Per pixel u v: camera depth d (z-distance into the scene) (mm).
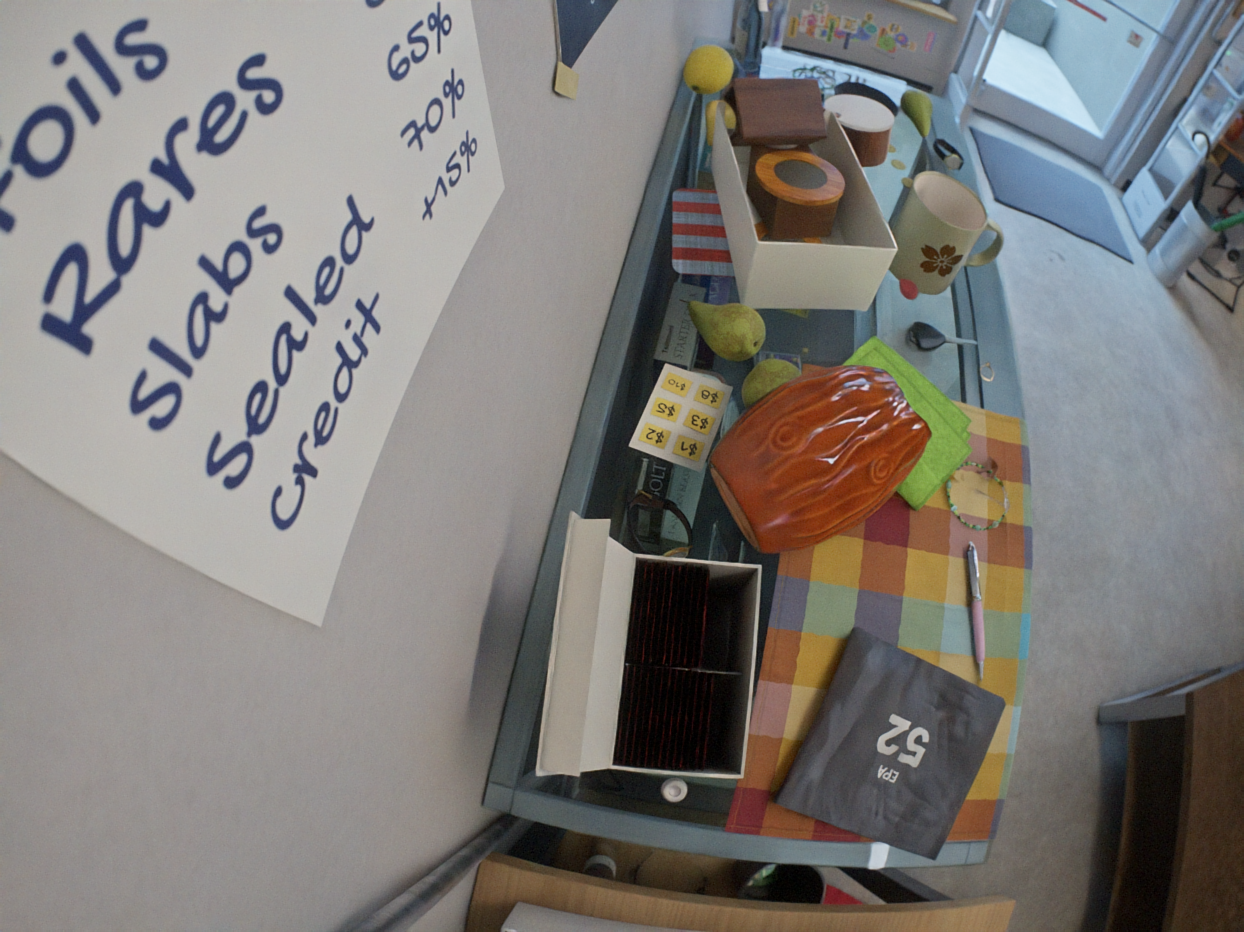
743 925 449
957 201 579
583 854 1104
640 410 1030
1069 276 1860
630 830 456
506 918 456
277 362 141
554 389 475
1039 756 1251
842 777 448
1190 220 1533
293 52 102
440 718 334
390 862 268
